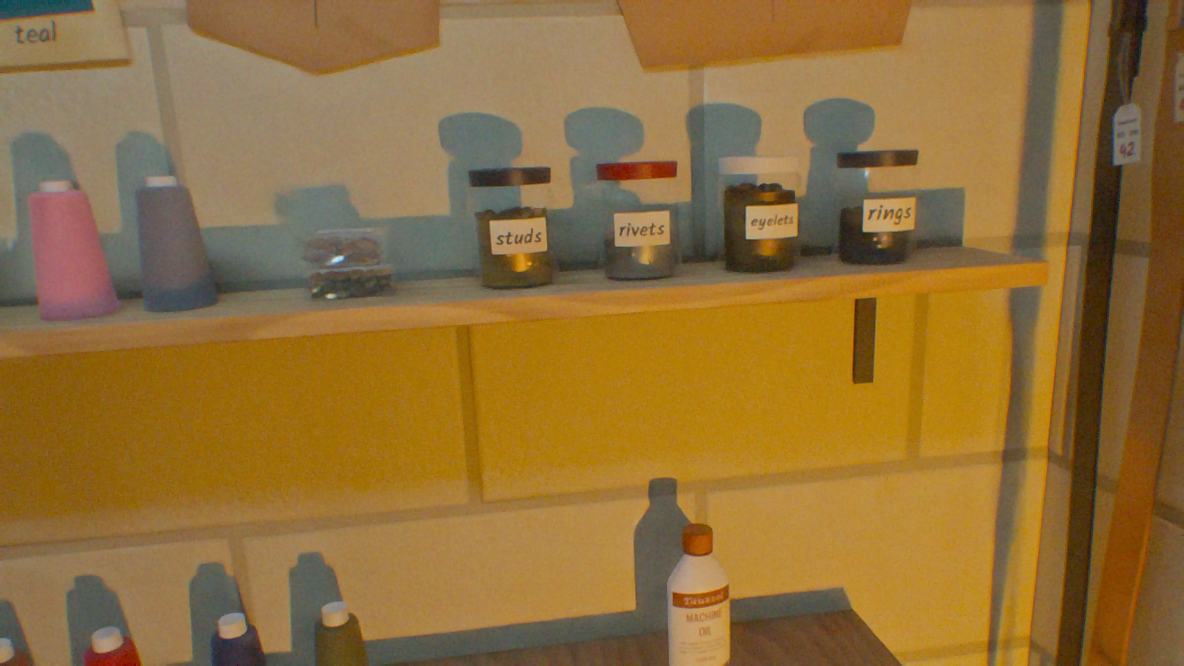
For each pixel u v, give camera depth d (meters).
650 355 0.841
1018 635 0.988
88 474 0.793
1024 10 0.810
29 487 0.788
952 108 0.824
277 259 0.771
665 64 0.773
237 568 0.837
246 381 0.792
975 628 0.977
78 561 0.812
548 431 0.846
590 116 0.779
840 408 0.884
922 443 0.909
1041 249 0.874
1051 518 0.935
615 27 0.763
